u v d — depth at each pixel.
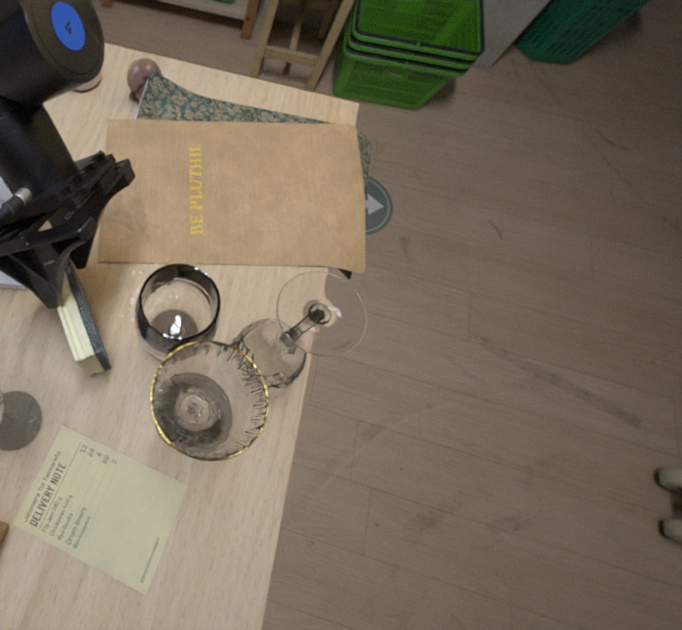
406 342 1.376
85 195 0.297
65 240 0.309
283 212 0.515
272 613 1.122
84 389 0.443
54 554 0.392
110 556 0.392
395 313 1.409
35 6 0.206
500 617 1.126
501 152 1.637
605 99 1.734
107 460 0.420
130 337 0.463
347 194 0.527
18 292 0.479
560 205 1.559
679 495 1.232
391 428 1.285
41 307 0.473
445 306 1.420
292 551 1.171
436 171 1.603
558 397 1.323
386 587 1.145
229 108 0.569
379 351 1.365
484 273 1.463
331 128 0.558
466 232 1.516
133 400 0.440
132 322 0.468
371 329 1.389
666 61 1.809
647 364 1.362
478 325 1.399
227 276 0.488
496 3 1.562
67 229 0.288
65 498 0.408
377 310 1.412
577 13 1.589
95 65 0.239
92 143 0.550
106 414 0.435
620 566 1.169
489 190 1.577
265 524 0.403
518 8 1.556
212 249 0.497
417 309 1.415
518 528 1.198
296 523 1.195
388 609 1.128
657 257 1.492
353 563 1.163
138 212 0.512
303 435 1.275
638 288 1.451
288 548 1.173
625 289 1.449
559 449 1.271
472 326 1.397
